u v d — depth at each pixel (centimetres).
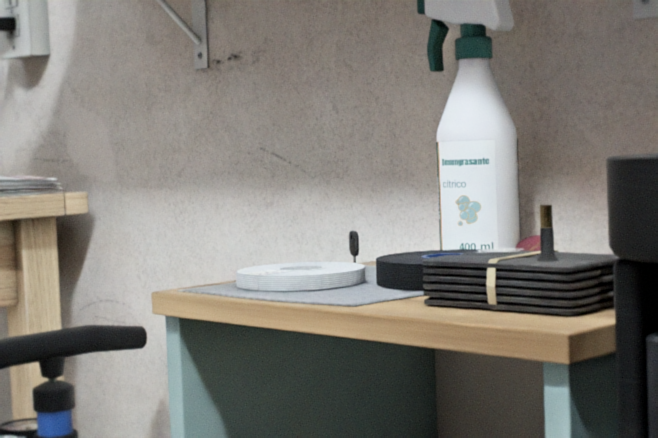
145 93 151.3
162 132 149.4
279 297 89.3
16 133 173.7
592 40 105.0
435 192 118.8
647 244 52.0
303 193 132.2
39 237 156.8
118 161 156.4
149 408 155.4
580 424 71.1
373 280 97.9
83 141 161.8
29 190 154.8
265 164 136.3
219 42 140.5
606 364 72.8
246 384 101.2
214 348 98.8
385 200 123.6
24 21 163.8
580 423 71.1
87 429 166.0
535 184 110.3
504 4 104.2
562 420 70.7
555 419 71.1
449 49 116.3
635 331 54.2
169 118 148.2
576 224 107.5
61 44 163.9
